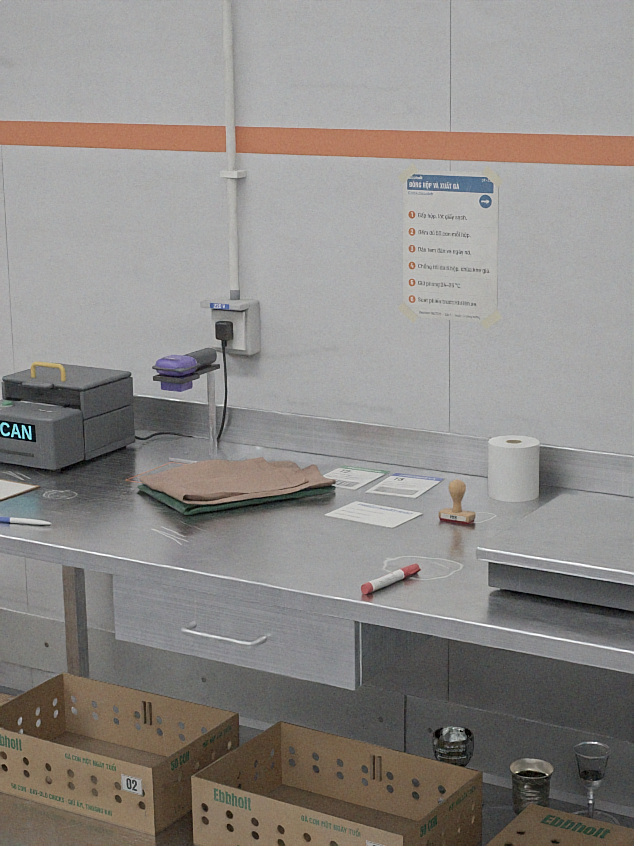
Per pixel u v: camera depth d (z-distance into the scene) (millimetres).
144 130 3701
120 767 3286
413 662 3631
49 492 3296
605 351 3257
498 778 3582
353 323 3532
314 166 3502
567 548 2664
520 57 3221
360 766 3359
